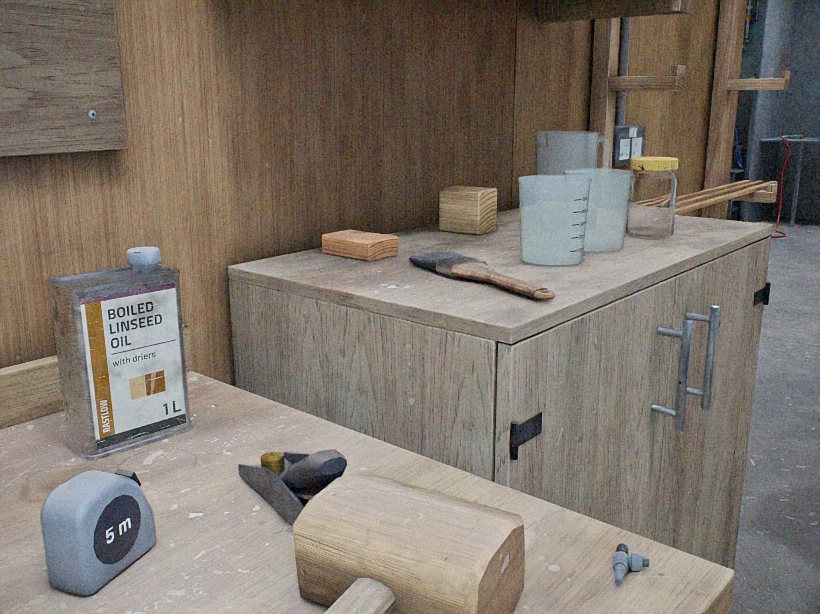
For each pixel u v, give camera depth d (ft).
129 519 1.932
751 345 4.541
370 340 2.996
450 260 3.284
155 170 3.206
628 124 6.263
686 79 6.954
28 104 2.730
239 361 3.573
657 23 6.357
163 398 2.663
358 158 4.064
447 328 2.736
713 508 4.501
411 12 4.184
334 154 3.933
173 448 2.619
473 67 4.658
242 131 3.495
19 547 2.053
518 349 2.614
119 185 3.099
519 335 2.604
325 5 3.734
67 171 2.934
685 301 3.662
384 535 1.698
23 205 2.834
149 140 3.164
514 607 1.768
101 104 2.926
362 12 3.920
